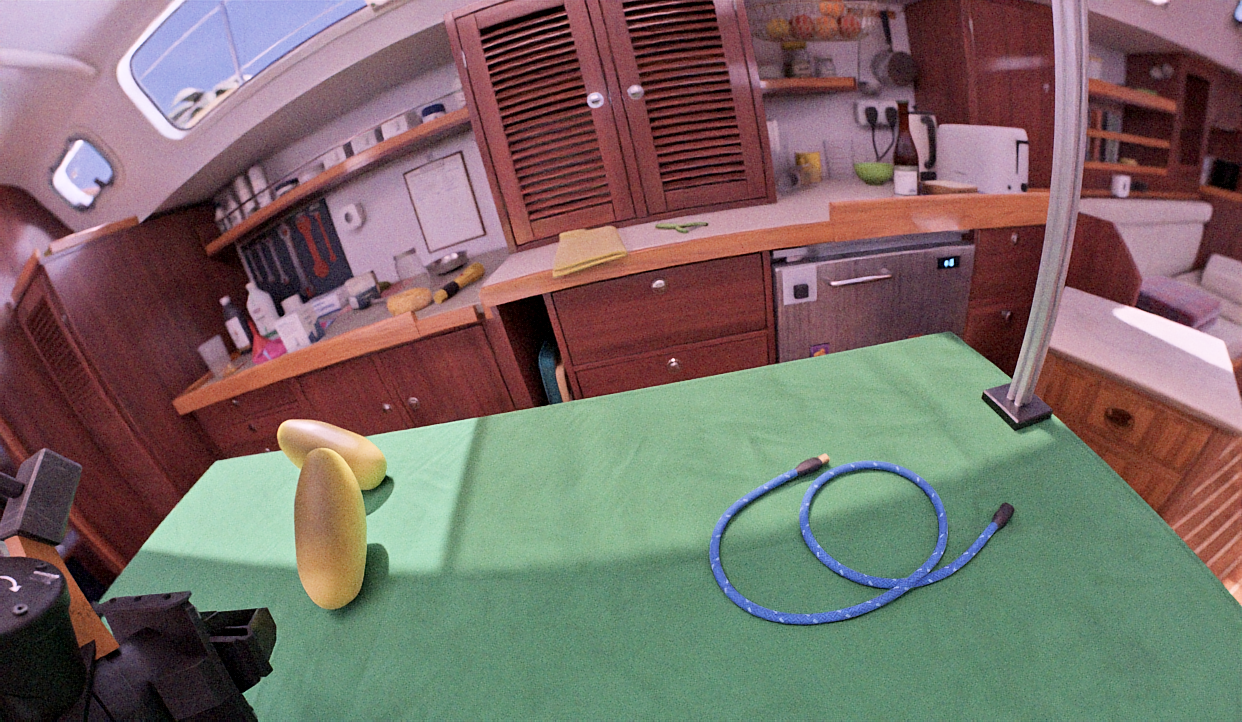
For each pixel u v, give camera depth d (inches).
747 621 9.24
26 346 21.11
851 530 10.62
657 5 24.92
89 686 2.32
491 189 33.21
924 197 24.40
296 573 13.00
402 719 7.95
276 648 9.85
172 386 35.59
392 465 18.55
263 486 19.18
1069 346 16.00
